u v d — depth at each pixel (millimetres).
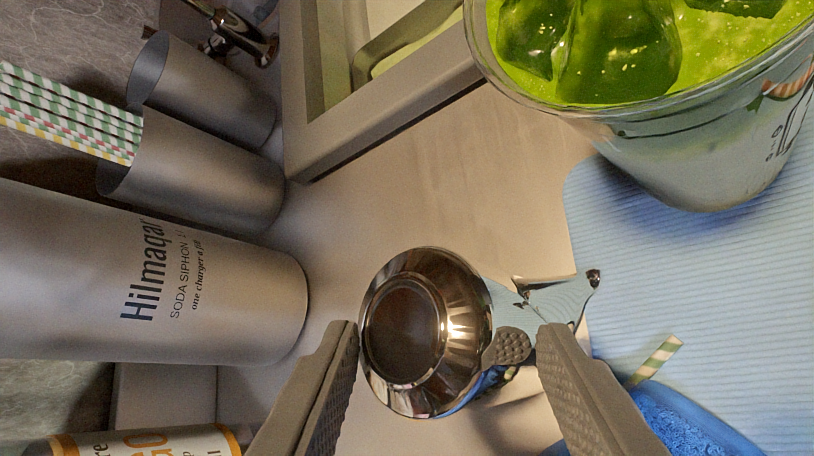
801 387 182
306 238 389
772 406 186
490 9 141
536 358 199
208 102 406
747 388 192
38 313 232
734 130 127
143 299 267
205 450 288
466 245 293
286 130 399
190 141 355
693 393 203
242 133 442
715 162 147
